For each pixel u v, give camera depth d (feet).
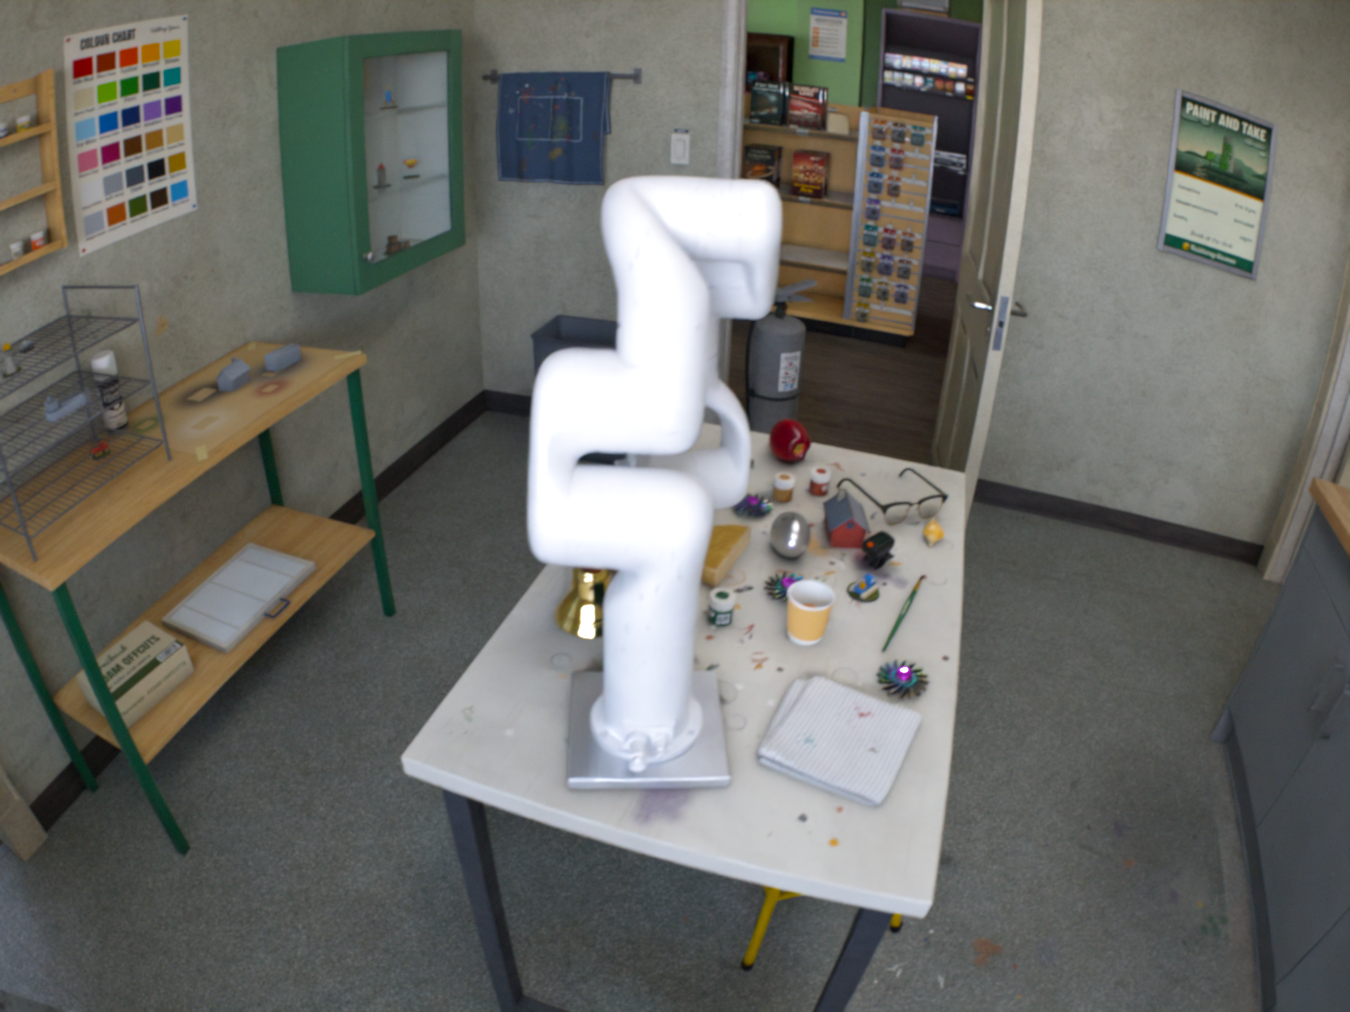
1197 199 7.549
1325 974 3.262
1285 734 5.110
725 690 3.341
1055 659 7.889
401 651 7.884
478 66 9.792
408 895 5.565
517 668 3.420
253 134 6.590
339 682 7.461
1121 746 6.786
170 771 6.292
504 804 2.890
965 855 5.911
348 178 6.943
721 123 9.234
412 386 10.444
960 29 16.581
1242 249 7.574
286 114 6.777
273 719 6.979
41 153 4.369
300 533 7.670
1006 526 10.059
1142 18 6.742
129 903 5.058
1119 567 9.307
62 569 4.156
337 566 7.263
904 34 17.360
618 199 2.457
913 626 3.692
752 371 10.383
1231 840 5.636
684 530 2.496
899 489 4.746
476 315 11.620
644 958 5.231
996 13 6.695
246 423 5.792
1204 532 9.483
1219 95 6.796
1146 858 5.650
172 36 5.192
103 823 5.666
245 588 6.803
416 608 8.456
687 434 2.506
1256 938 4.670
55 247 4.648
